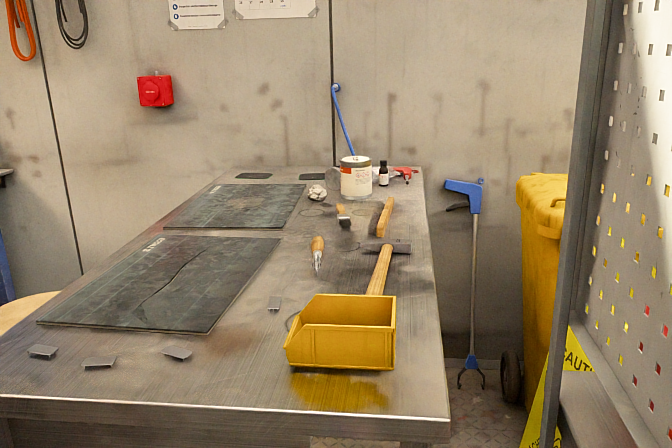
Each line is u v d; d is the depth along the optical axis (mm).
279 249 1303
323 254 1265
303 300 1042
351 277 1137
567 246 652
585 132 607
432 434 715
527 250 1885
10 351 893
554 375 706
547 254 1643
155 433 863
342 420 725
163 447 870
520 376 2073
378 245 1260
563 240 667
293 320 968
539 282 1723
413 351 862
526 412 2108
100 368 839
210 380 802
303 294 1067
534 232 1755
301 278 1140
